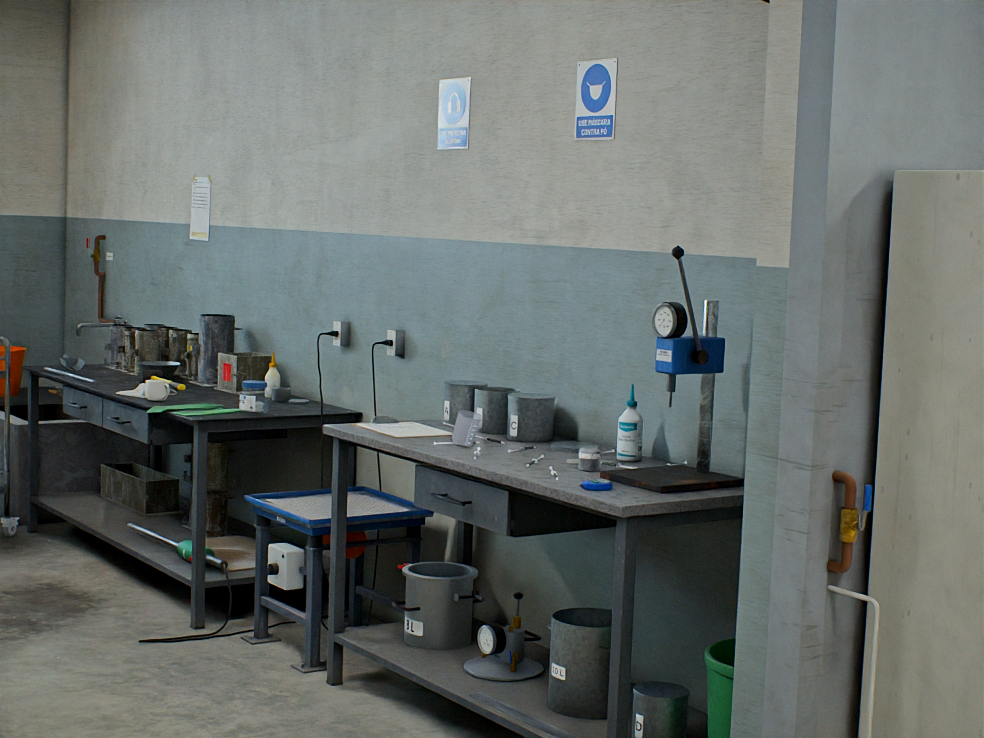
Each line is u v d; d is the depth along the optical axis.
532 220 5.155
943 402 3.237
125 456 7.812
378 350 5.999
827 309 3.315
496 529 4.367
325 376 6.354
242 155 6.942
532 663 4.868
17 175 8.669
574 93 4.953
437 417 5.664
